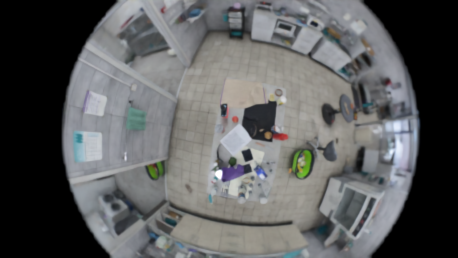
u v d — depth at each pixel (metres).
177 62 1.932
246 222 1.763
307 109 1.902
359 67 1.179
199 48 1.956
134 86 0.750
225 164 1.042
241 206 1.786
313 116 1.897
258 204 1.792
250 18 1.534
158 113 1.388
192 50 1.775
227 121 1.064
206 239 1.112
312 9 0.746
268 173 1.041
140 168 1.784
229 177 0.917
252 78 1.919
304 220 1.764
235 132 1.059
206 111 1.874
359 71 1.365
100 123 0.371
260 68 1.935
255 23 1.409
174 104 1.801
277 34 1.881
